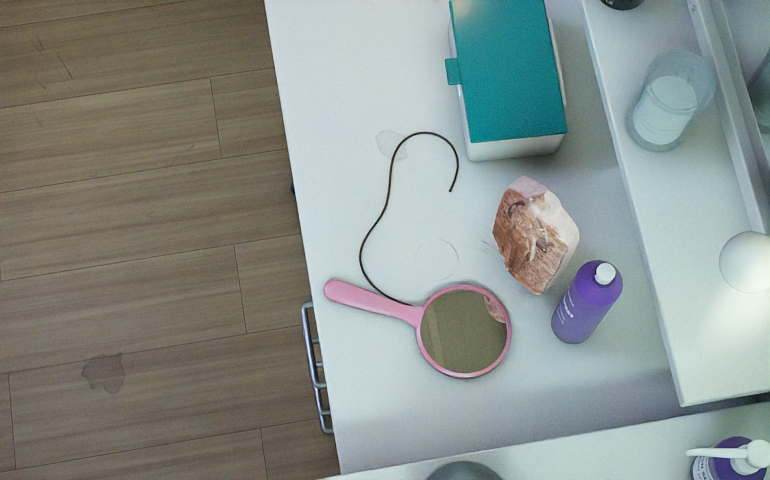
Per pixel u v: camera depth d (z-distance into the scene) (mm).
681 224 1331
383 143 1524
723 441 1234
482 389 1426
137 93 2395
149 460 2167
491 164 1517
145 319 2249
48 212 2313
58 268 2278
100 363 2221
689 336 1291
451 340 1434
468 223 1492
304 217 1491
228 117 2381
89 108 2383
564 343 1445
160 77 2407
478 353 1429
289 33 1571
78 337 2236
